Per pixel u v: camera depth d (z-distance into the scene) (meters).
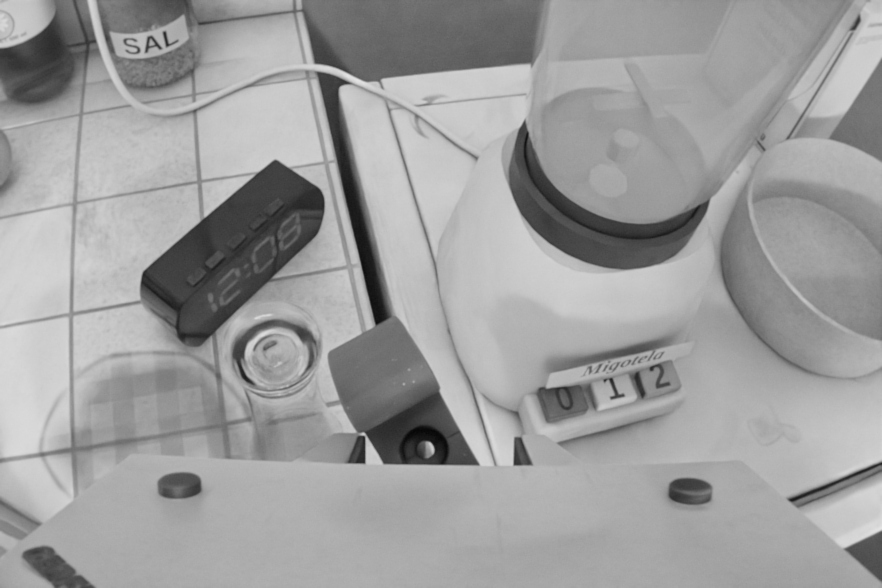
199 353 0.491
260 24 0.685
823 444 0.485
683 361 0.512
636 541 0.077
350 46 0.762
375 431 0.185
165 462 0.101
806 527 0.078
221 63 0.650
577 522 0.083
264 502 0.088
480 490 0.094
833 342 0.466
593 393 0.439
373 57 0.785
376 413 0.166
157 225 0.545
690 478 0.092
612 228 0.357
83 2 0.611
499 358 0.433
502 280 0.401
